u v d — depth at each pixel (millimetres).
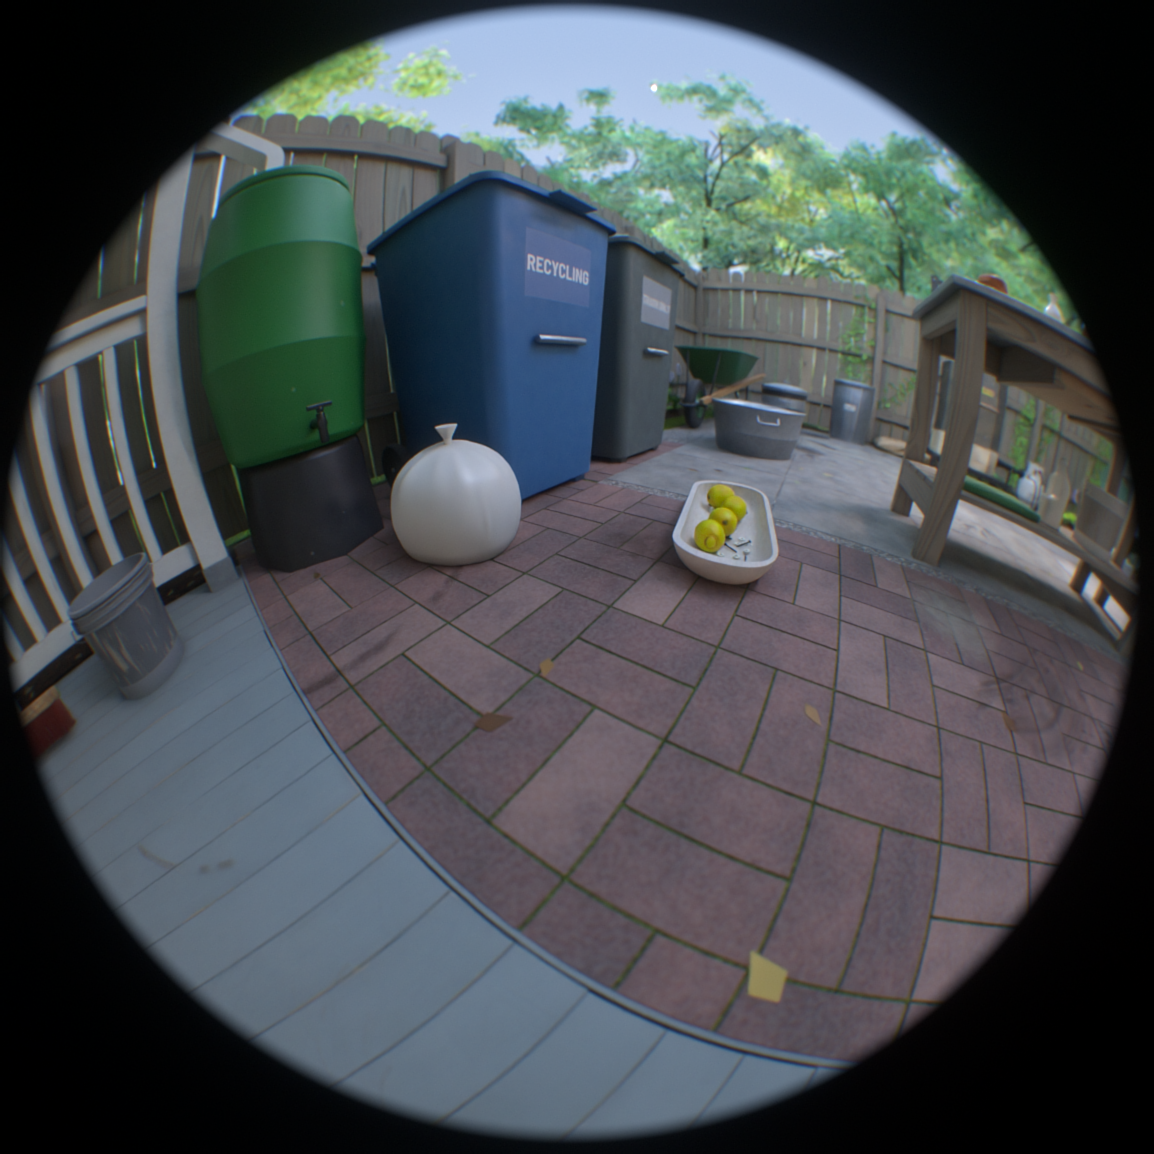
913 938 130
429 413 1047
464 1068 98
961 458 606
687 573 766
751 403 2034
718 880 264
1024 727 273
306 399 658
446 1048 115
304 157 517
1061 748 189
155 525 712
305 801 323
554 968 204
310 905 214
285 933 175
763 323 3251
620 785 374
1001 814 187
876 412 2897
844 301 2555
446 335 846
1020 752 242
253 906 186
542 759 408
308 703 460
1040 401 1346
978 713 343
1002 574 707
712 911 236
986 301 346
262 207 342
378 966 178
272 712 434
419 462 745
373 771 376
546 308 860
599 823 334
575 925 238
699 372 2619
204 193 323
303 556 815
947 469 649
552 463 1149
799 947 179
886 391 2736
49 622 336
